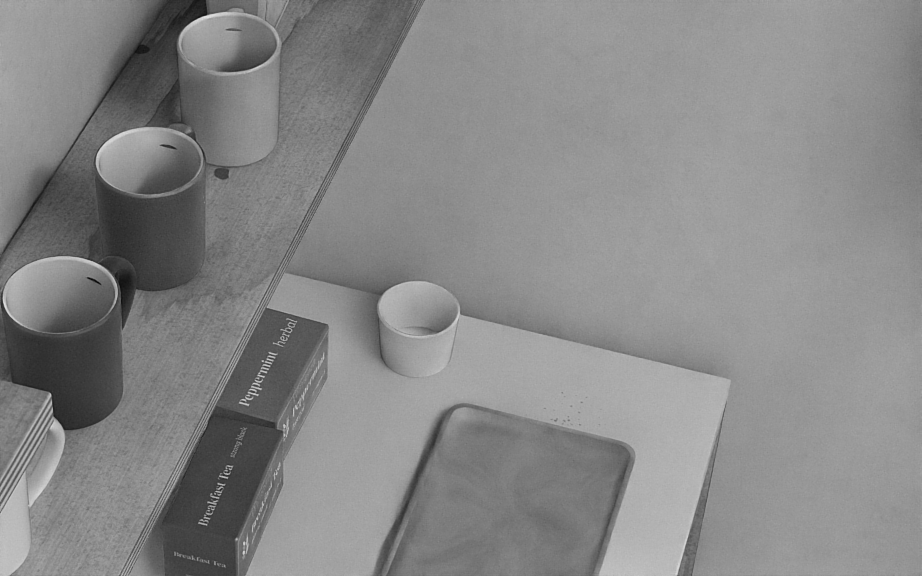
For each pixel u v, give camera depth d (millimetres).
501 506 2139
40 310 1569
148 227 1615
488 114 2185
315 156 1786
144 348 1621
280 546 2093
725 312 2267
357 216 2322
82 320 1583
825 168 2114
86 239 1701
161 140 1657
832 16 2001
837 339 2249
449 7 2114
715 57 2066
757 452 2384
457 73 2163
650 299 2284
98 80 1806
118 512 1508
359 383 2251
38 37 1659
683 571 2469
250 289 1672
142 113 1813
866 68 2028
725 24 2039
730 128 2115
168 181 1682
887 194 2114
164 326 1638
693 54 2071
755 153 2126
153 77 1847
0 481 915
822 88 2055
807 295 2222
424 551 2094
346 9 1928
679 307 2280
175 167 1670
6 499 927
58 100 1729
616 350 2344
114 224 1624
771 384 2314
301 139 1800
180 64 1722
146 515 1508
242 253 1699
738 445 2385
